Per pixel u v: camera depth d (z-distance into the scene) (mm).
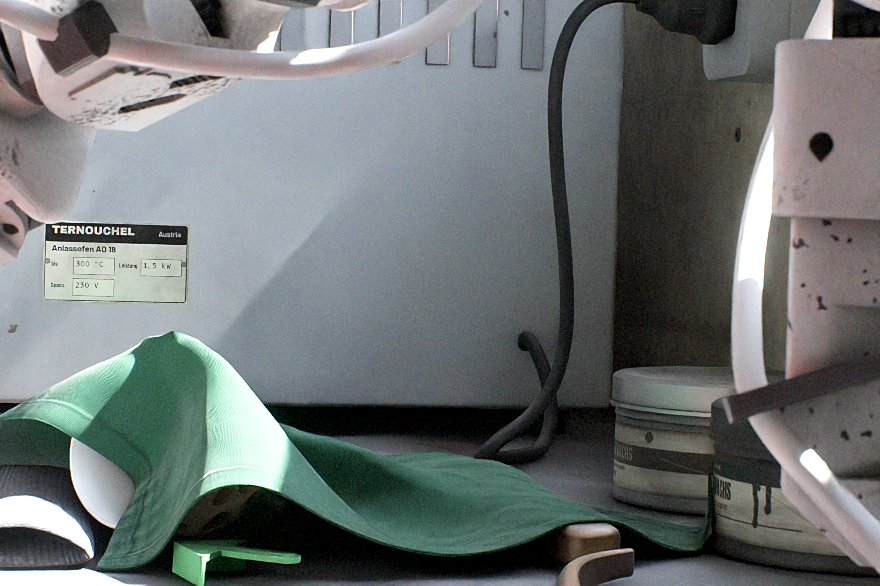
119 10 380
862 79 312
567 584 604
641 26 1308
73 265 1036
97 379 704
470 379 1081
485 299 1080
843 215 314
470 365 1080
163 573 657
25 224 420
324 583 649
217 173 1049
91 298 1039
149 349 708
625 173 1335
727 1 979
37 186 411
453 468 801
